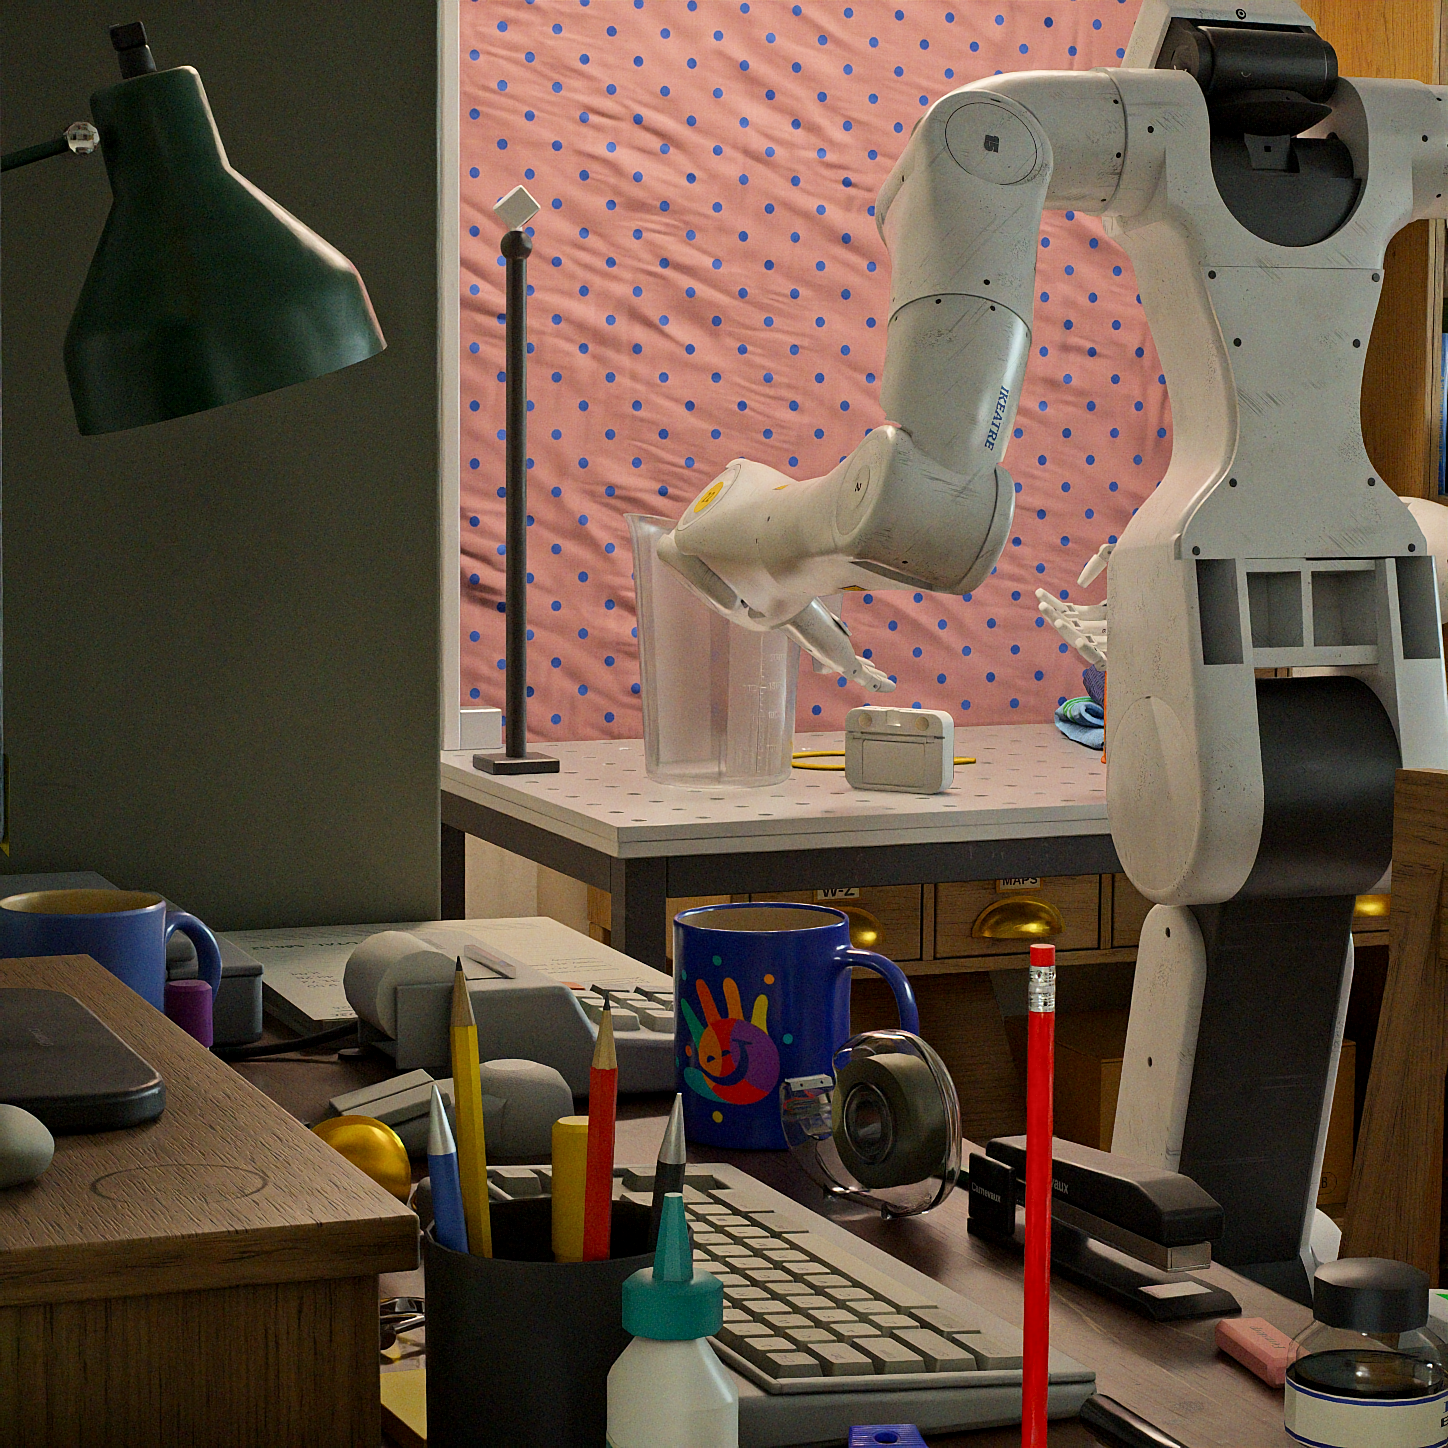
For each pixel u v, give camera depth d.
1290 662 2.396
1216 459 2.399
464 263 3.146
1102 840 2.820
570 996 1.667
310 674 2.080
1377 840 2.395
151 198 1.598
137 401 1.581
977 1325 1.231
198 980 1.555
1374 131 2.426
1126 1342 1.279
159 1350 1.059
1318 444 2.407
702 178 3.222
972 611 3.368
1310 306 2.407
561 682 3.219
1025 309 2.249
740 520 2.428
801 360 3.277
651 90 3.196
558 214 3.174
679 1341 0.923
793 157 3.254
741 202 3.239
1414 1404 1.120
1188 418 2.446
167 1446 1.063
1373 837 2.393
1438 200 2.470
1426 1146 1.661
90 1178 1.119
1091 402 3.394
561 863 2.808
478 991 1.651
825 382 3.288
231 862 2.074
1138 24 2.467
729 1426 0.918
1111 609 2.462
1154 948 2.489
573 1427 1.004
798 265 3.266
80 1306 1.049
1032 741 3.251
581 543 3.213
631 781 2.930
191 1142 1.171
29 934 1.603
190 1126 1.195
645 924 2.680
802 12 3.243
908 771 2.863
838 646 2.674
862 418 3.305
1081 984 4.037
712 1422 0.912
